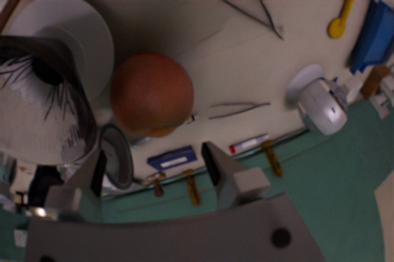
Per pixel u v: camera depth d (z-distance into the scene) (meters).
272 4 0.102
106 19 0.084
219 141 0.345
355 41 0.141
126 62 0.095
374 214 0.228
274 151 0.428
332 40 0.144
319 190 0.345
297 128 0.427
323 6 0.096
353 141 0.387
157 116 0.098
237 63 0.167
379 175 0.291
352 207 0.279
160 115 0.099
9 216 0.239
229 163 0.067
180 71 0.107
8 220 0.222
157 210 0.448
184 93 0.107
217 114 0.251
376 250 0.160
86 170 0.052
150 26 0.105
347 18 0.095
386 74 0.182
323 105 0.168
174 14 0.101
